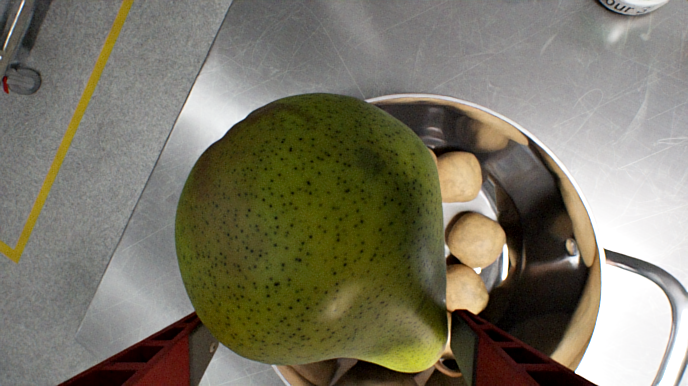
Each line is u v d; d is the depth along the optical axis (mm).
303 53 367
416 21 343
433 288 82
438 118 274
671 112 300
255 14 377
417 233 68
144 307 407
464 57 334
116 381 67
